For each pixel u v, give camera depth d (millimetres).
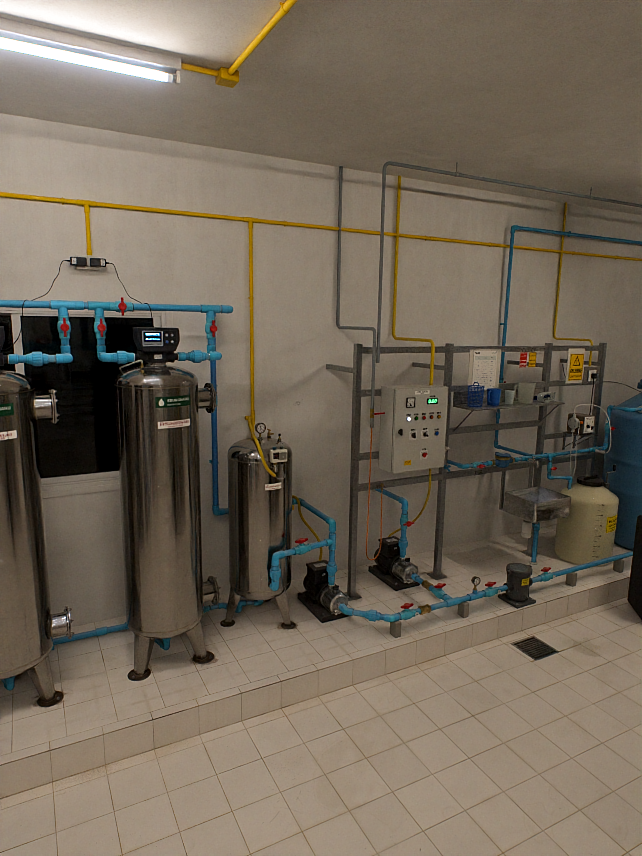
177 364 3321
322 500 3939
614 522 4209
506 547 4576
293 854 2079
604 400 5155
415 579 3728
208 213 3243
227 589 3715
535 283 4524
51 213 2898
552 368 4774
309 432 3802
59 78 2320
